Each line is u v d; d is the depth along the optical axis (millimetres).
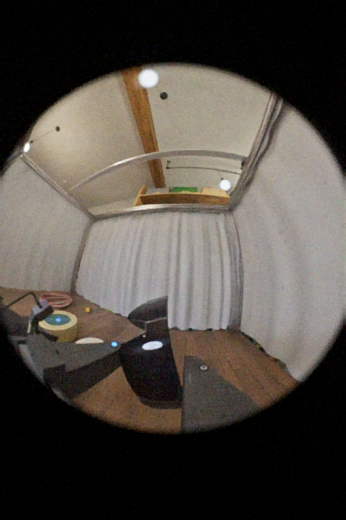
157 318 77
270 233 279
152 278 601
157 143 772
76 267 676
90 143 567
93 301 583
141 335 61
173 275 582
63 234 550
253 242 420
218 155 304
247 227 471
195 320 481
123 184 1464
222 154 293
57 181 914
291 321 114
